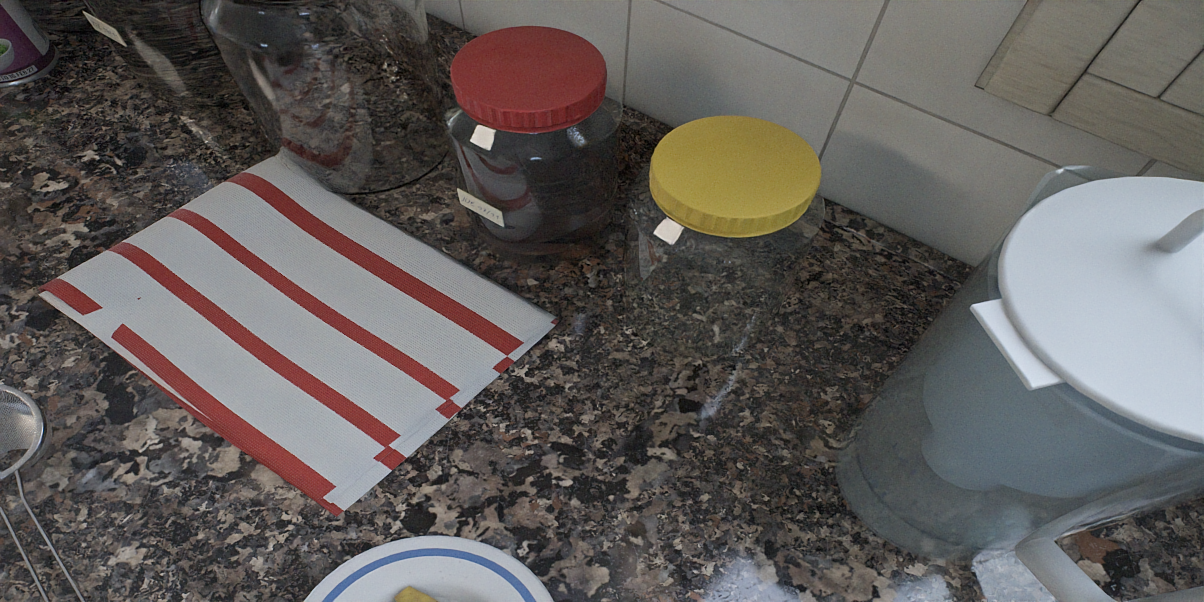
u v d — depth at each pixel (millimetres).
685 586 473
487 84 463
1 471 504
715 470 512
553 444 520
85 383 539
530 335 557
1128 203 315
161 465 508
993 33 399
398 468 510
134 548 479
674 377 549
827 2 439
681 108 578
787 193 421
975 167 469
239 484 502
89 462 508
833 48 461
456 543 469
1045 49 379
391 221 619
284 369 539
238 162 649
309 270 586
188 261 579
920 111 460
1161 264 296
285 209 608
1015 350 284
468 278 586
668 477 509
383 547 467
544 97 458
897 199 525
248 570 473
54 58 707
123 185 634
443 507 496
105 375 542
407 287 578
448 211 625
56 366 545
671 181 425
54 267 590
